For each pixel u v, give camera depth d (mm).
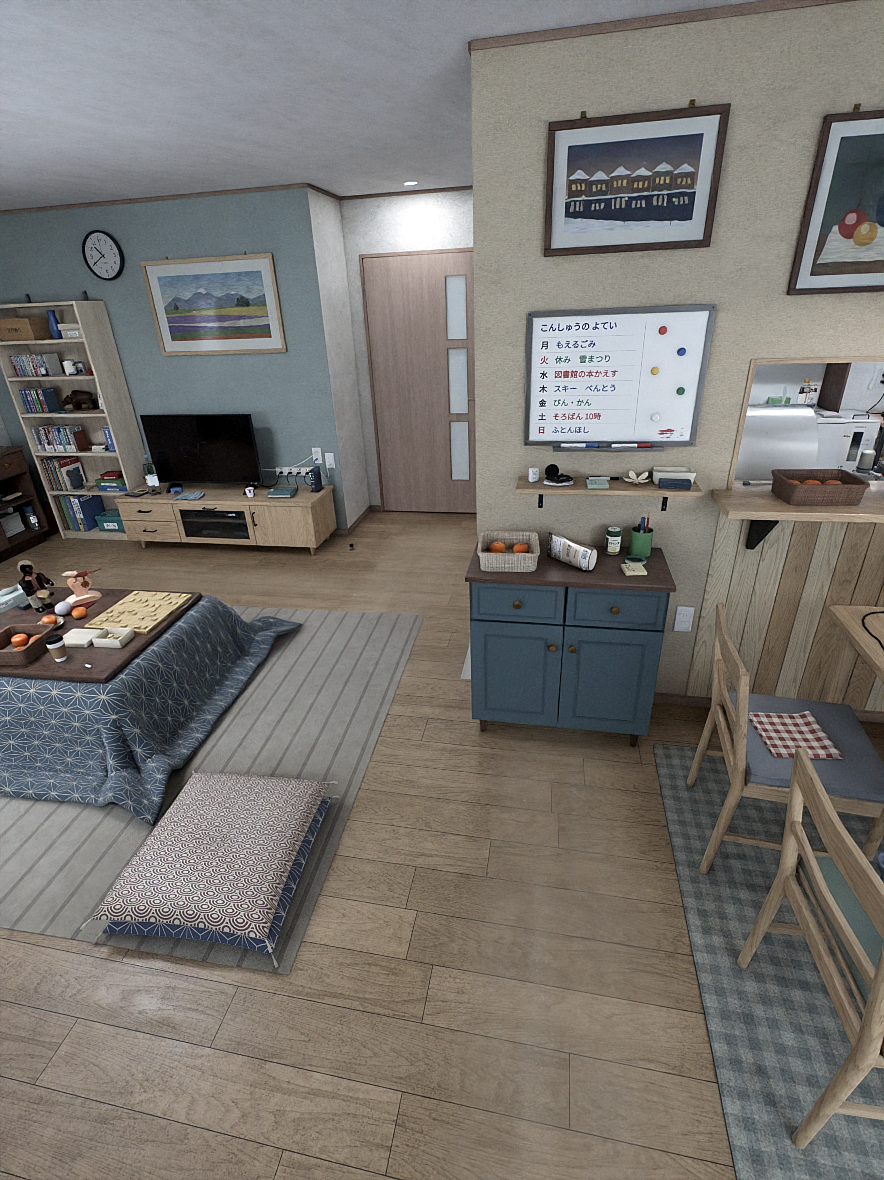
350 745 2457
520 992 1562
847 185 1691
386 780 2274
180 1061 1452
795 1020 1472
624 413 2091
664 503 2216
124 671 2375
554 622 2142
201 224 3845
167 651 2565
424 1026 1499
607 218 1840
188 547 4596
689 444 2090
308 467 4466
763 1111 1313
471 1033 1480
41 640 2466
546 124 1773
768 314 1881
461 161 3239
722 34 1608
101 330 4186
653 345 1975
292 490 4221
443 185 3905
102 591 2997
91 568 4299
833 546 2164
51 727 2294
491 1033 1479
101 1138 1323
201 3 1438
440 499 5021
